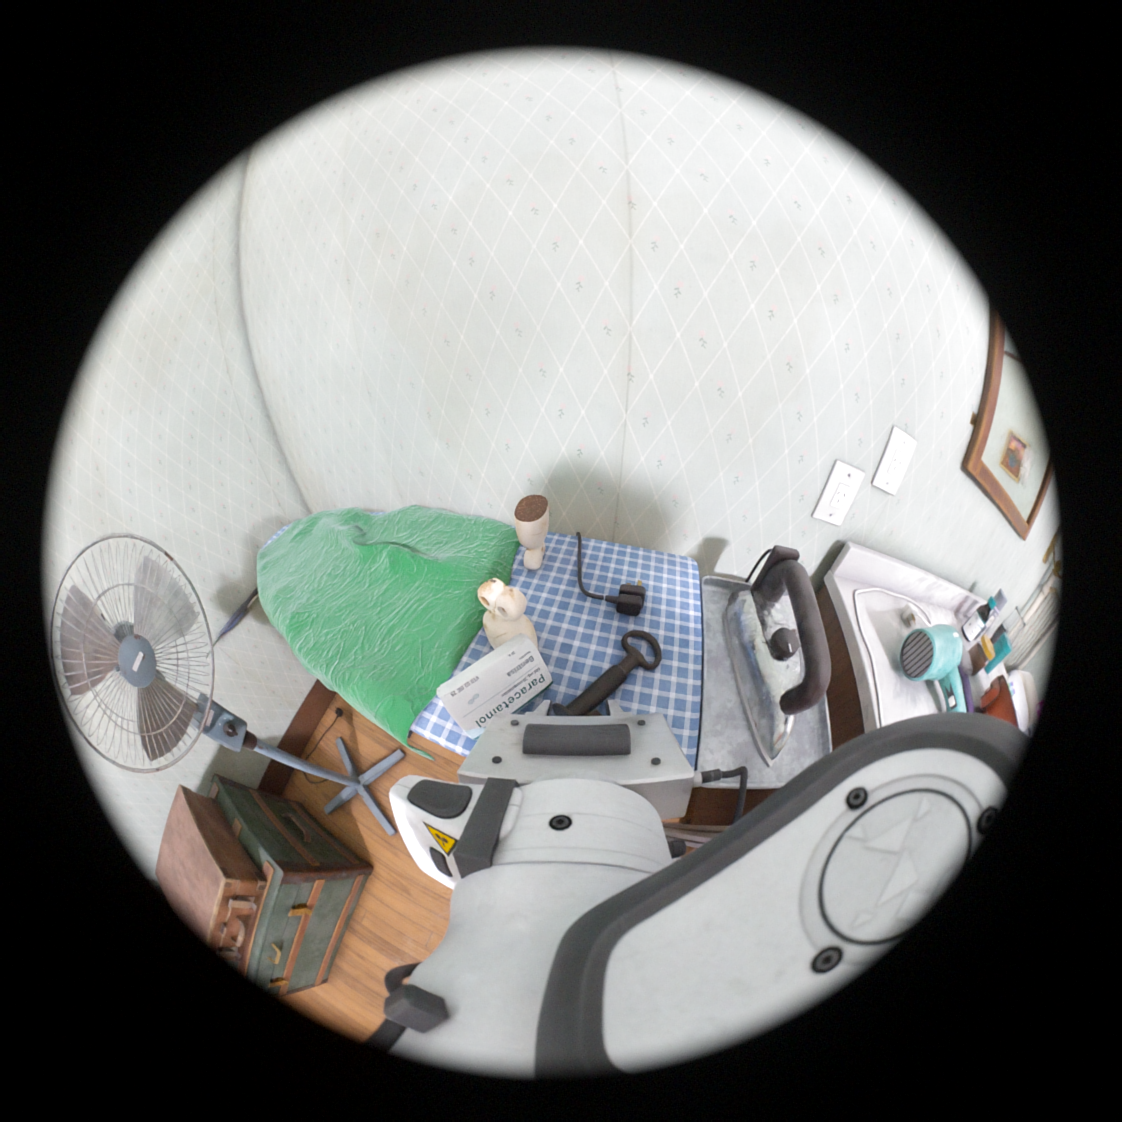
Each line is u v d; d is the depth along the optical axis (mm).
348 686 281
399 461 589
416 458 570
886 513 293
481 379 416
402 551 429
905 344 110
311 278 280
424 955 294
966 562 189
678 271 226
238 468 544
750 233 143
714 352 287
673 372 328
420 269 286
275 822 392
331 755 871
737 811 109
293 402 538
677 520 488
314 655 311
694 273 220
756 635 293
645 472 449
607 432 424
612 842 66
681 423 375
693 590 384
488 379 414
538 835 70
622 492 488
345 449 610
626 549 450
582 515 548
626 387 366
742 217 129
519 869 56
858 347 172
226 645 555
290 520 805
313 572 438
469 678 241
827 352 207
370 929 325
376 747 936
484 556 448
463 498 610
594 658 320
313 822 580
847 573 366
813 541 404
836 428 269
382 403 491
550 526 591
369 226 211
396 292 318
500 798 91
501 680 256
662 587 391
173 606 222
